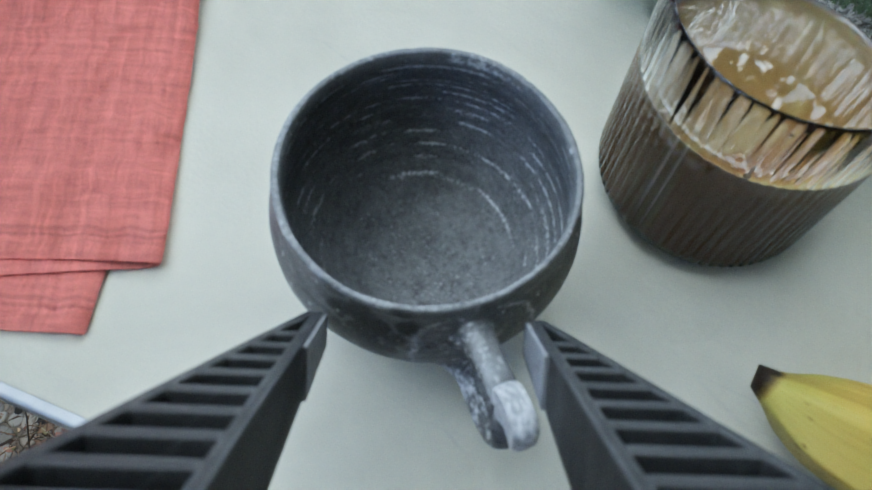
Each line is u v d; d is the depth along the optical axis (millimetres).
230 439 99
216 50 285
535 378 161
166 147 260
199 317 235
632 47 296
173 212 252
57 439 96
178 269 242
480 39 294
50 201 246
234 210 253
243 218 252
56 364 226
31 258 237
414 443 220
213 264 244
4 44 275
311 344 156
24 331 229
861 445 196
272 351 147
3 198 246
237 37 288
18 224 242
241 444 101
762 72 217
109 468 89
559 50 293
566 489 217
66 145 257
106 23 282
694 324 242
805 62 220
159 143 260
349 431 221
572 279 248
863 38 224
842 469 198
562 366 142
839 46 223
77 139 258
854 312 247
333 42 289
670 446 104
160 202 249
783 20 227
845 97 214
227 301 238
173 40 280
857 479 197
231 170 260
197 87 276
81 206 246
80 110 264
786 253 256
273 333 157
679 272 251
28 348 228
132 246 240
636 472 94
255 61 283
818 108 212
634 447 103
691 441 111
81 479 90
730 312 245
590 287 247
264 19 293
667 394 127
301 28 292
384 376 229
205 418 109
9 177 250
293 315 237
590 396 124
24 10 283
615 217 259
